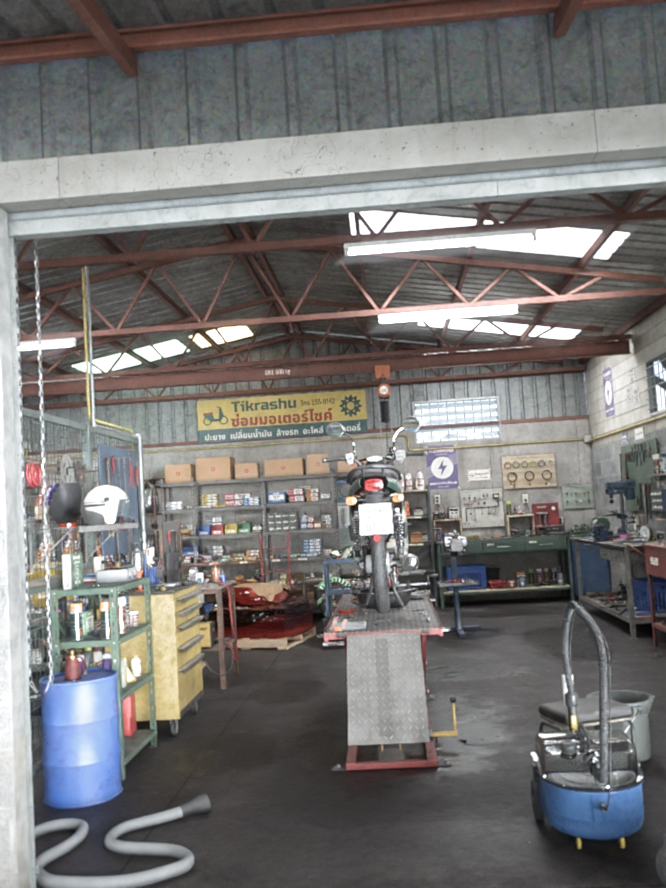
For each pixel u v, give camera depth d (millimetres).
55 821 3779
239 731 5340
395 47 3165
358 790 4087
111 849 3489
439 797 3921
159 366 12100
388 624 4628
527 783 4039
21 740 3112
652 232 6551
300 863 3280
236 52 3193
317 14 3101
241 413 11916
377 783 4173
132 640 5311
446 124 3095
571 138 3062
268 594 9028
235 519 11822
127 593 5334
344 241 5415
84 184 3170
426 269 8247
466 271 7890
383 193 3216
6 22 3061
